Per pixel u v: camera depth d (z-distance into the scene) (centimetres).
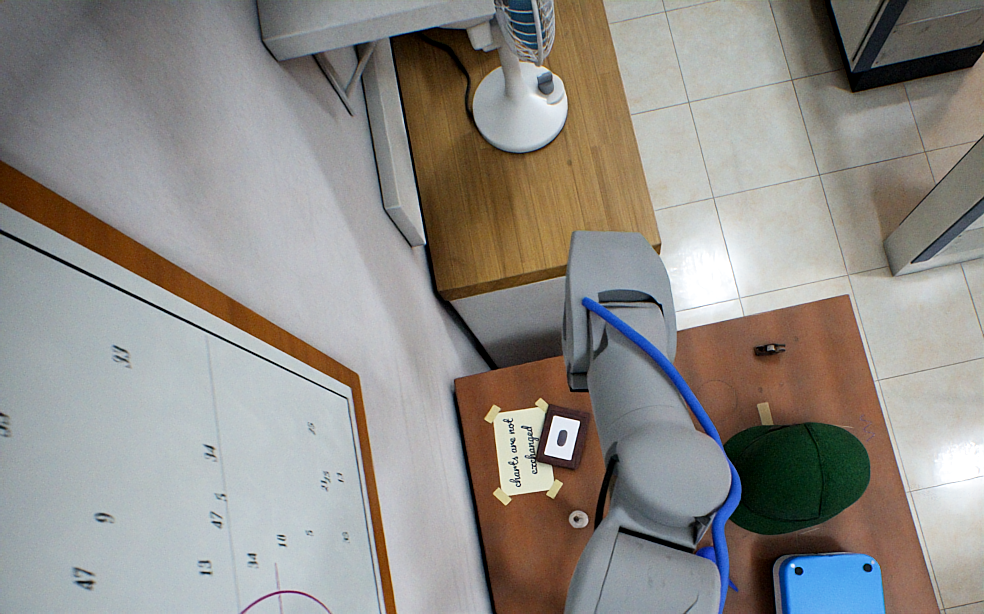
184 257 31.6
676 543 24.3
